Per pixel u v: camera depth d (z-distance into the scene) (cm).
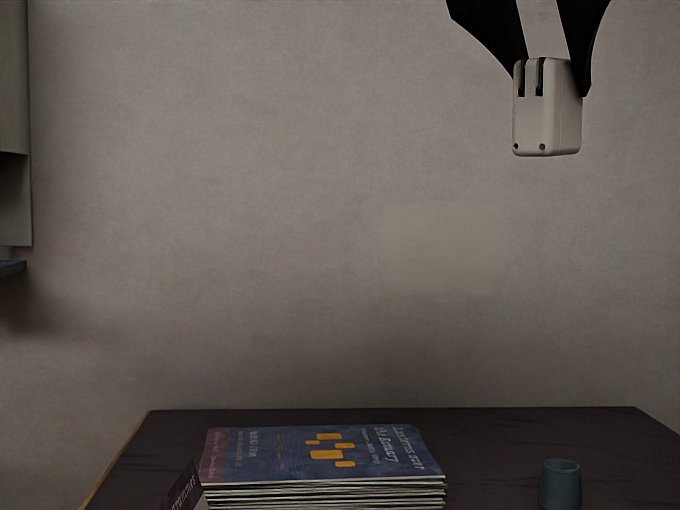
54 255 95.3
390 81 95.9
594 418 92.8
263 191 96.1
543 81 47.7
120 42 93.8
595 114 97.7
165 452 79.6
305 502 65.1
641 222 99.1
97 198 95.1
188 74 94.5
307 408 98.6
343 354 98.3
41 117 94.0
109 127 94.5
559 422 91.0
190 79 94.6
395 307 98.2
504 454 79.8
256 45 94.7
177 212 95.7
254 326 97.4
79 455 97.4
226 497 64.4
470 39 96.1
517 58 49.7
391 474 66.0
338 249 97.2
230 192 95.9
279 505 64.8
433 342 98.8
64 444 97.2
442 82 96.3
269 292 97.1
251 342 97.5
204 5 94.0
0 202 93.7
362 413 94.0
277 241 96.7
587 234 98.8
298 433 77.0
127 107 94.4
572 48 47.2
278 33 94.7
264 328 97.5
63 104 94.0
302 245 96.9
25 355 96.1
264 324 97.4
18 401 96.5
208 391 97.7
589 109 97.6
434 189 97.3
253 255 96.7
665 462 77.8
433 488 66.0
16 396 96.4
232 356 97.5
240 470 66.7
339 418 91.9
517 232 98.3
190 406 97.7
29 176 93.7
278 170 96.0
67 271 95.6
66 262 95.5
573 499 64.9
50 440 97.1
